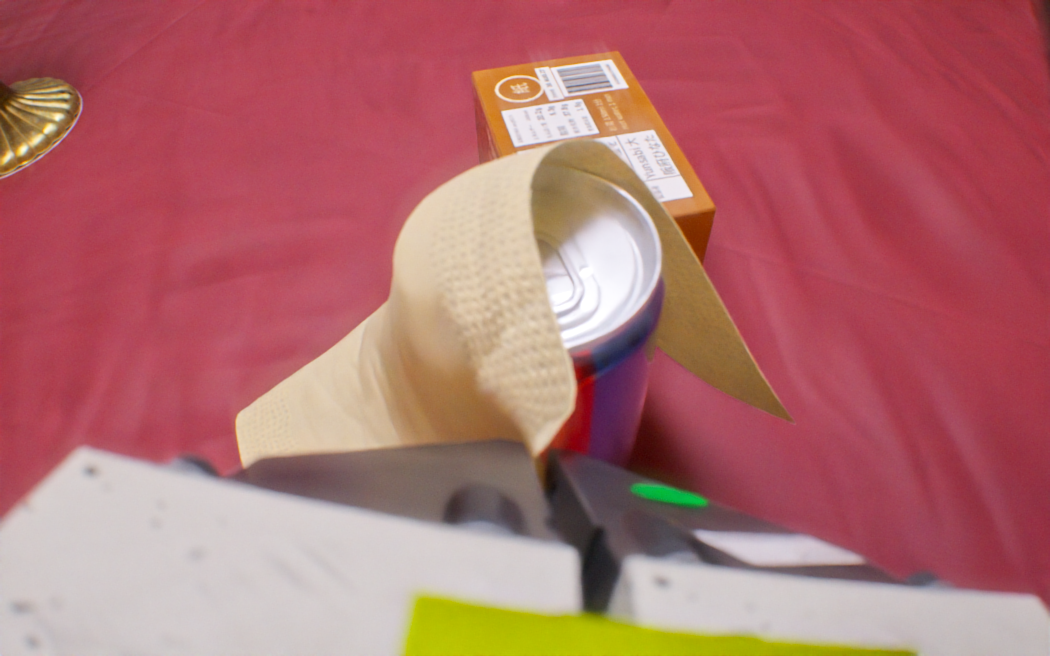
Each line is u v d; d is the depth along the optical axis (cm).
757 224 35.8
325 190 37.6
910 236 35.3
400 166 38.7
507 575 5.4
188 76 45.1
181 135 41.0
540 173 17.0
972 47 47.3
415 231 14.8
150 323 32.1
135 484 5.3
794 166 38.6
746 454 27.9
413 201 36.9
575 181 16.9
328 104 42.4
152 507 5.1
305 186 37.8
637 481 10.6
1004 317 32.0
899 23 48.9
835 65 45.0
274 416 28.2
